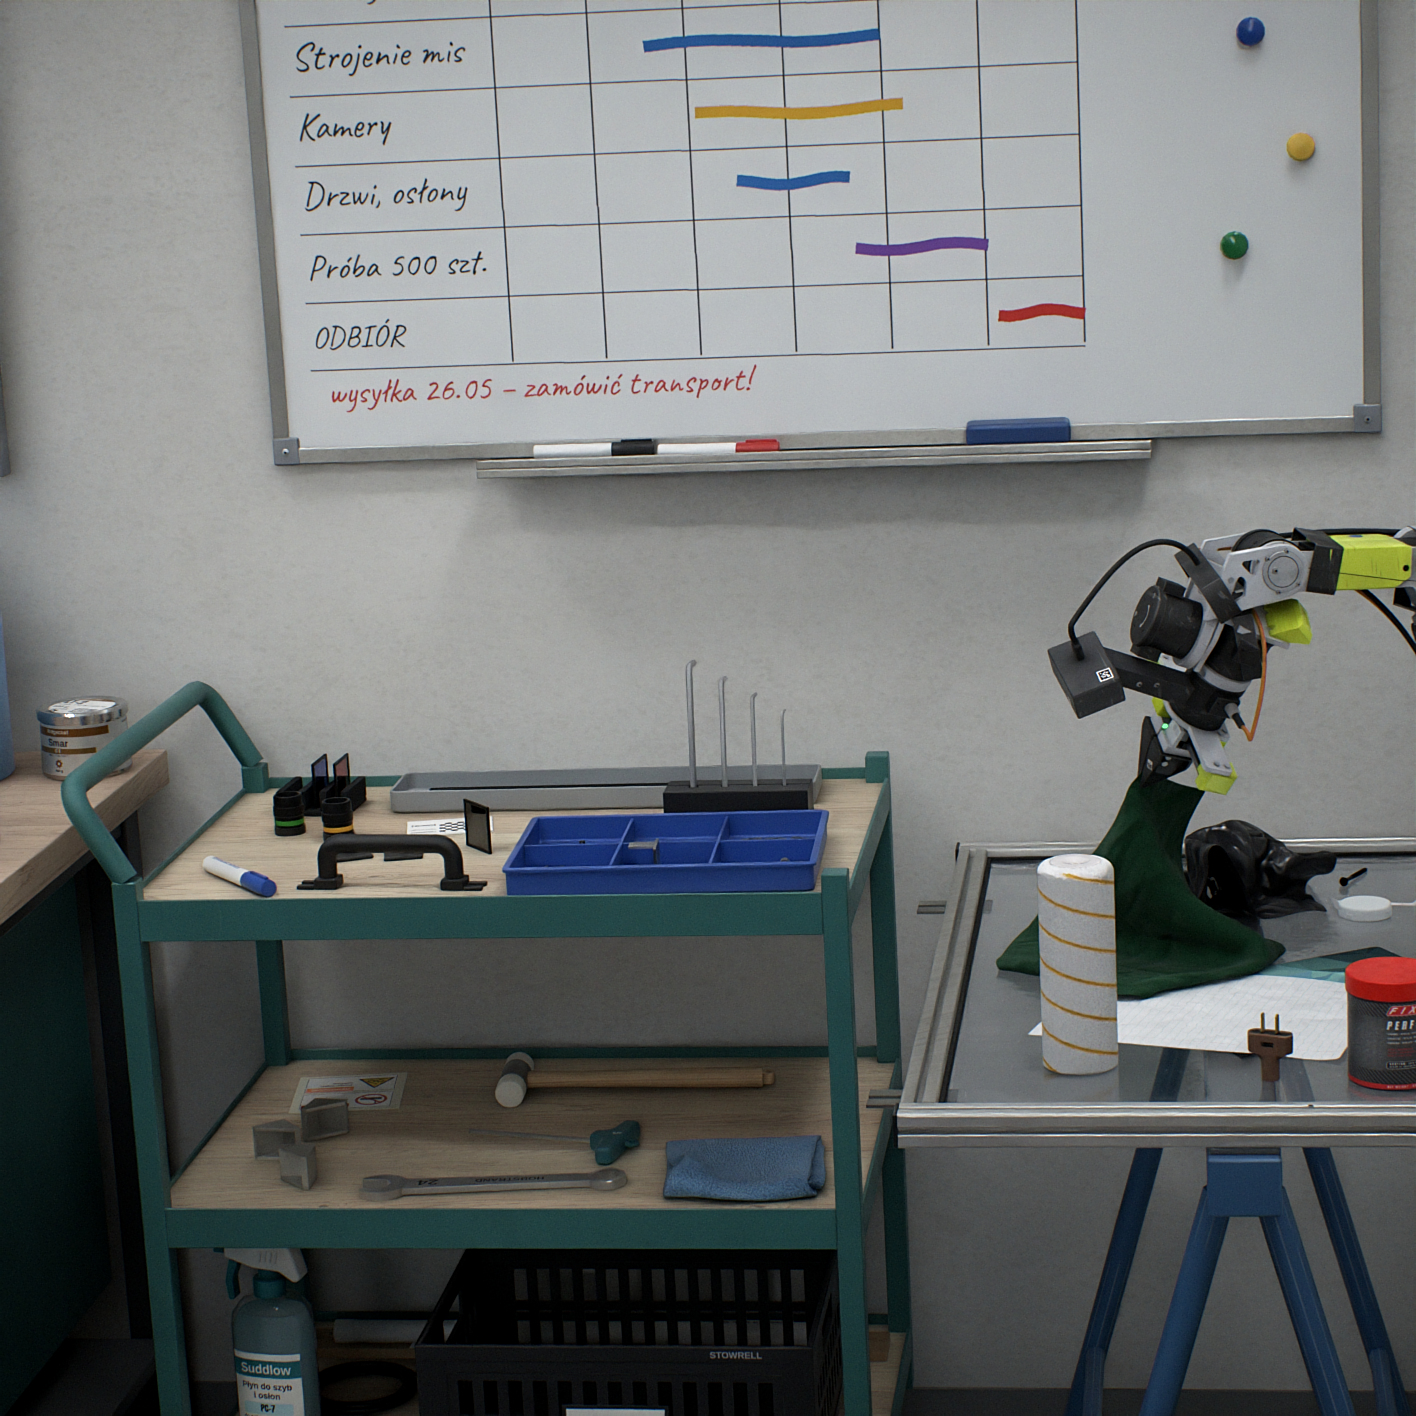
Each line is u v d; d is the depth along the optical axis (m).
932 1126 2.757
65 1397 3.730
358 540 3.746
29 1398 3.732
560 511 3.709
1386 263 3.534
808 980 3.793
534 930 3.240
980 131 3.546
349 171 3.643
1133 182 3.538
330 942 3.857
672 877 3.253
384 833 3.545
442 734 3.784
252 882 3.329
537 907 3.234
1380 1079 2.787
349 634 3.772
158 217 3.694
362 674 3.781
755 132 3.577
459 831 3.529
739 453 3.583
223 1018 3.896
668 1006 3.822
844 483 3.661
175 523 3.769
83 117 3.680
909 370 3.612
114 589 3.796
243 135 3.661
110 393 3.746
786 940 3.786
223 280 3.700
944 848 3.738
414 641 3.764
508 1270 3.687
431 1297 3.940
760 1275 3.650
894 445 3.629
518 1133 3.522
